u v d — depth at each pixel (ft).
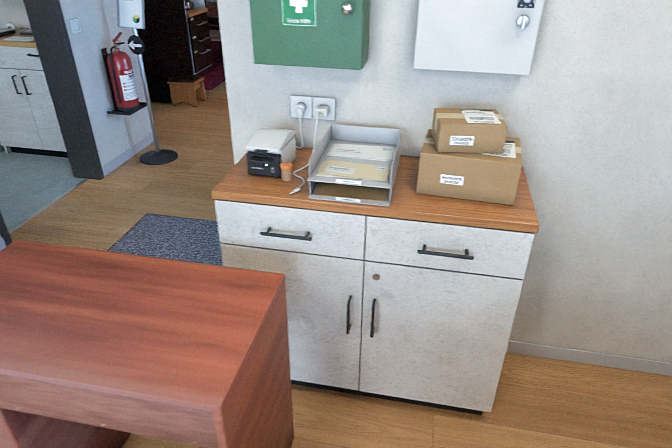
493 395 5.977
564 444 6.068
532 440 6.111
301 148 6.244
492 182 4.997
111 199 11.311
